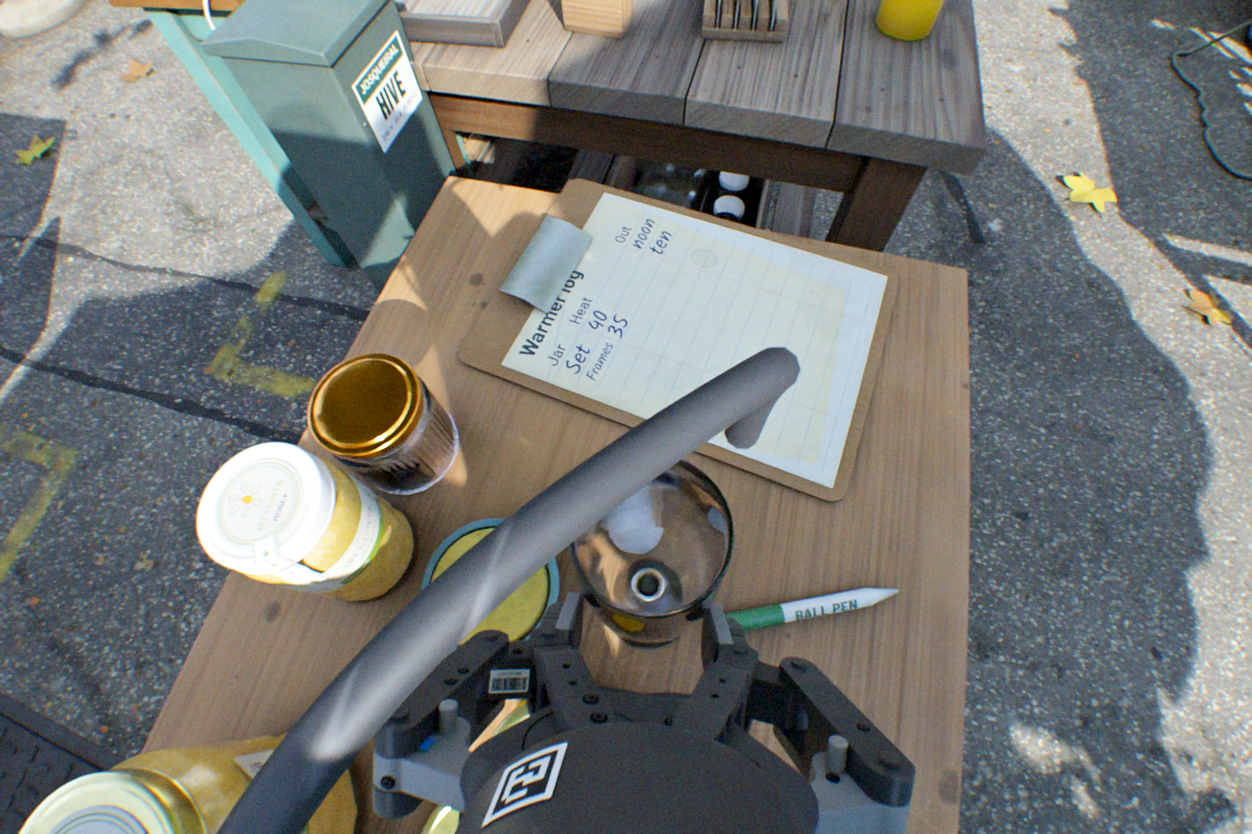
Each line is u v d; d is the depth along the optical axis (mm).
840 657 346
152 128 1891
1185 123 1737
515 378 440
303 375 1394
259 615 368
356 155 543
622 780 86
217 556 255
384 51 513
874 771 127
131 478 1280
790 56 542
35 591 1161
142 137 1871
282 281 1536
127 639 1113
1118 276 1452
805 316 457
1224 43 1958
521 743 131
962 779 958
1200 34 1983
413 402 342
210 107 1926
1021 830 916
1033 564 1124
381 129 538
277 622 366
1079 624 1066
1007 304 1420
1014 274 1463
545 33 573
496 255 503
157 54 2118
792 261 483
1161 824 901
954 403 422
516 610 341
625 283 478
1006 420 1273
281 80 478
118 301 1531
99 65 2114
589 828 77
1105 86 1826
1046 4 2067
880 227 624
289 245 1597
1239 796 908
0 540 1216
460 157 774
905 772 127
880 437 412
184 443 1318
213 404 1365
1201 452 1217
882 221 616
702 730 128
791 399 423
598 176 1367
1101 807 922
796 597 363
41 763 1003
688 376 435
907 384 431
